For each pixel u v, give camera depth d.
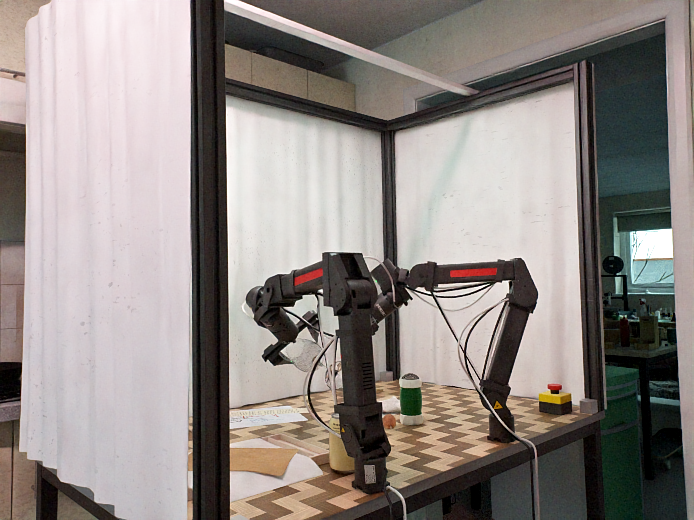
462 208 2.108
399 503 1.104
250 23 2.425
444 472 1.186
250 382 1.887
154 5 0.937
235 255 1.851
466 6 2.317
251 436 1.483
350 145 2.235
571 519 2.419
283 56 2.527
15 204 2.048
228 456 0.843
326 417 1.672
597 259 1.726
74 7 1.212
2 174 2.026
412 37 2.533
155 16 0.934
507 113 1.981
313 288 1.222
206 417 0.822
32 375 1.351
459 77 2.329
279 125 2.007
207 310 0.829
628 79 2.546
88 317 1.154
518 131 1.938
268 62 2.427
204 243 0.832
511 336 1.390
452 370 2.139
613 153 4.367
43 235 1.319
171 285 0.848
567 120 1.825
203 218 0.833
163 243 0.914
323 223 2.127
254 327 1.898
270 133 1.981
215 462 0.839
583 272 1.721
